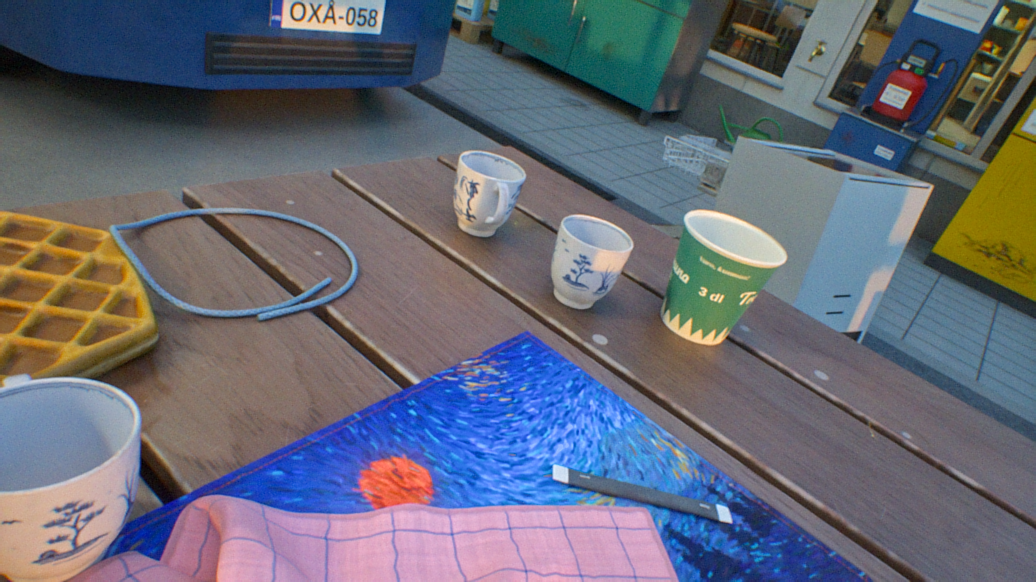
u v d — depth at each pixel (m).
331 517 0.318
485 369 0.452
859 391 0.582
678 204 3.114
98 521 0.244
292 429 0.361
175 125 2.273
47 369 0.322
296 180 0.607
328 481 0.338
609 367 0.510
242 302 0.439
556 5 4.284
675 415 0.486
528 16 4.431
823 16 3.878
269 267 0.492
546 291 0.569
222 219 0.517
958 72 3.492
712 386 0.519
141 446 0.332
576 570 0.331
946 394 0.626
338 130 2.662
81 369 0.335
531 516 0.355
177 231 0.485
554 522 0.356
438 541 0.324
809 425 0.513
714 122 4.424
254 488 0.322
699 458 0.439
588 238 0.574
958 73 3.493
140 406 0.344
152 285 0.404
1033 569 0.445
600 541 0.354
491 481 0.369
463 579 0.308
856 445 0.508
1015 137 3.069
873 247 1.965
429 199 0.656
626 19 4.025
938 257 3.398
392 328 0.462
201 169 2.069
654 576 0.345
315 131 2.585
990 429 0.593
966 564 0.429
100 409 0.271
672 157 2.461
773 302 0.688
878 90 3.731
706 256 0.525
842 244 1.881
